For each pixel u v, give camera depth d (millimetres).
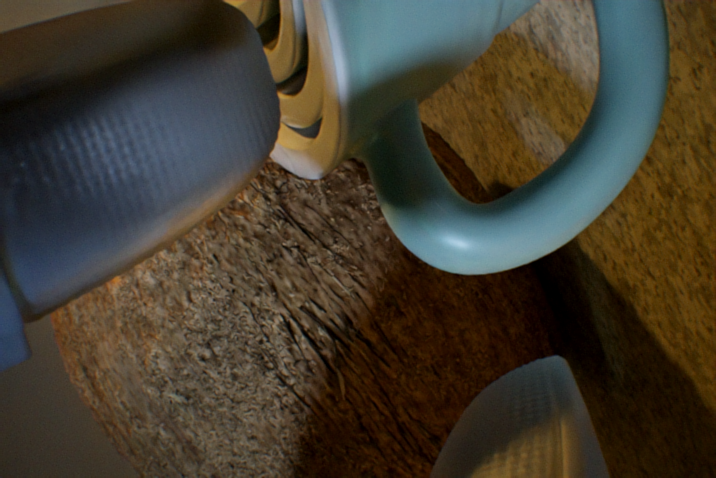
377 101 275
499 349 434
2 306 186
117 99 186
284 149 308
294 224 417
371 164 284
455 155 458
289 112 303
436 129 494
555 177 283
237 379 419
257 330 416
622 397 458
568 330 472
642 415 451
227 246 417
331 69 265
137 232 189
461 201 281
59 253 186
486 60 437
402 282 421
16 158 182
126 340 428
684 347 408
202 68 190
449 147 458
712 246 371
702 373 405
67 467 650
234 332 416
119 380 434
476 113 460
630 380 447
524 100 427
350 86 267
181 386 424
